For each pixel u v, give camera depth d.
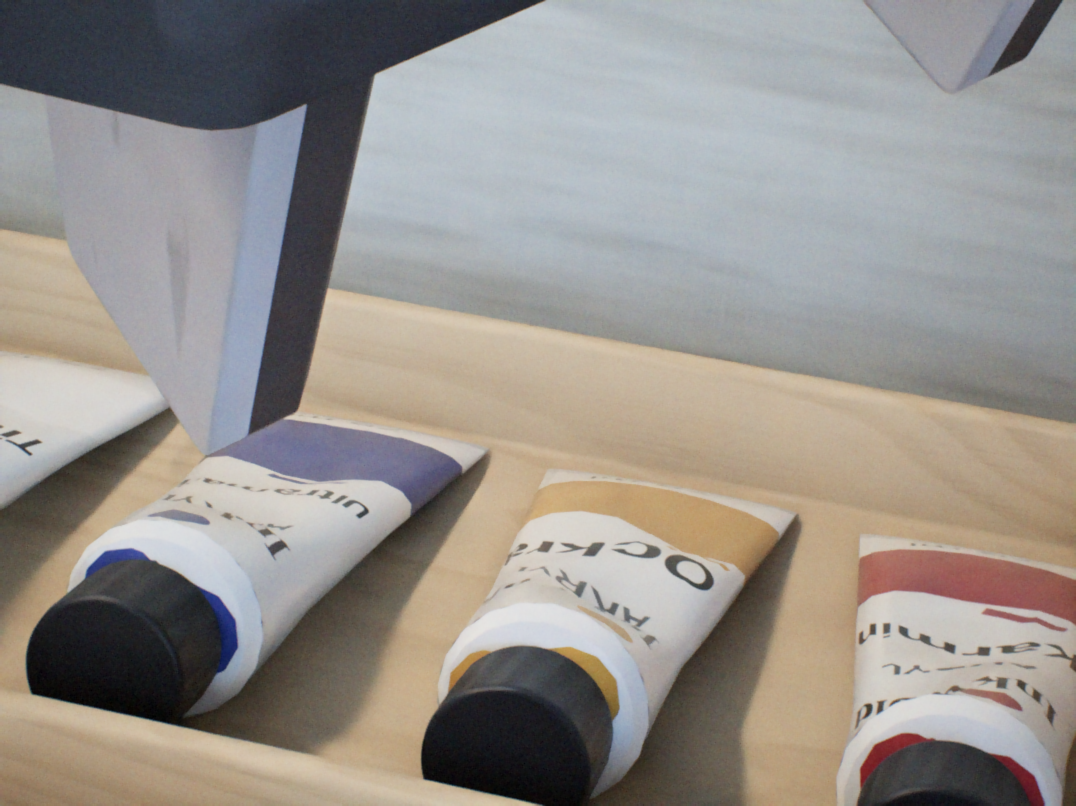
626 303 0.543
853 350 0.533
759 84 0.515
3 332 0.513
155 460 0.476
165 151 0.146
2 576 0.431
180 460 0.477
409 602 0.436
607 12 0.518
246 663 0.384
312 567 0.408
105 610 0.363
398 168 0.545
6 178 0.574
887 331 0.529
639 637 0.381
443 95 0.536
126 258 0.164
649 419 0.485
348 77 0.108
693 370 0.479
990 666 0.383
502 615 0.371
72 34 0.103
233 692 0.387
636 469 0.490
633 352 0.482
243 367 0.158
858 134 0.514
